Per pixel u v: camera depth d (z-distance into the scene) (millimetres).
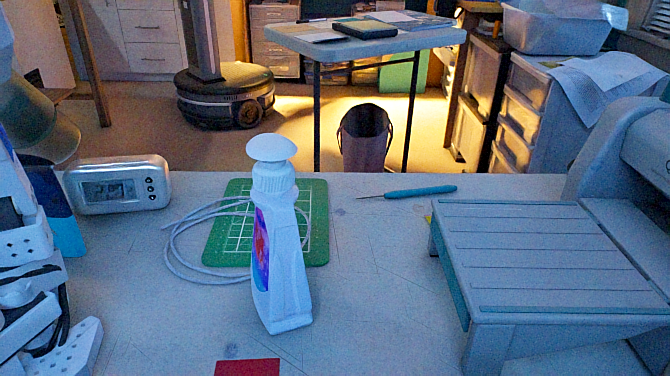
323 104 3029
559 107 1530
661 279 345
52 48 2915
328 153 2373
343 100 3109
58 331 347
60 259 348
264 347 366
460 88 2293
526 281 341
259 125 2683
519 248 375
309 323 384
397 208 553
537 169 1641
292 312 373
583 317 311
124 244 478
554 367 356
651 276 348
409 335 380
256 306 396
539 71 1518
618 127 412
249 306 405
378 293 423
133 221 515
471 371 337
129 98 3038
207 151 2358
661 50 1677
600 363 360
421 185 605
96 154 2296
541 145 1591
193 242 484
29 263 319
